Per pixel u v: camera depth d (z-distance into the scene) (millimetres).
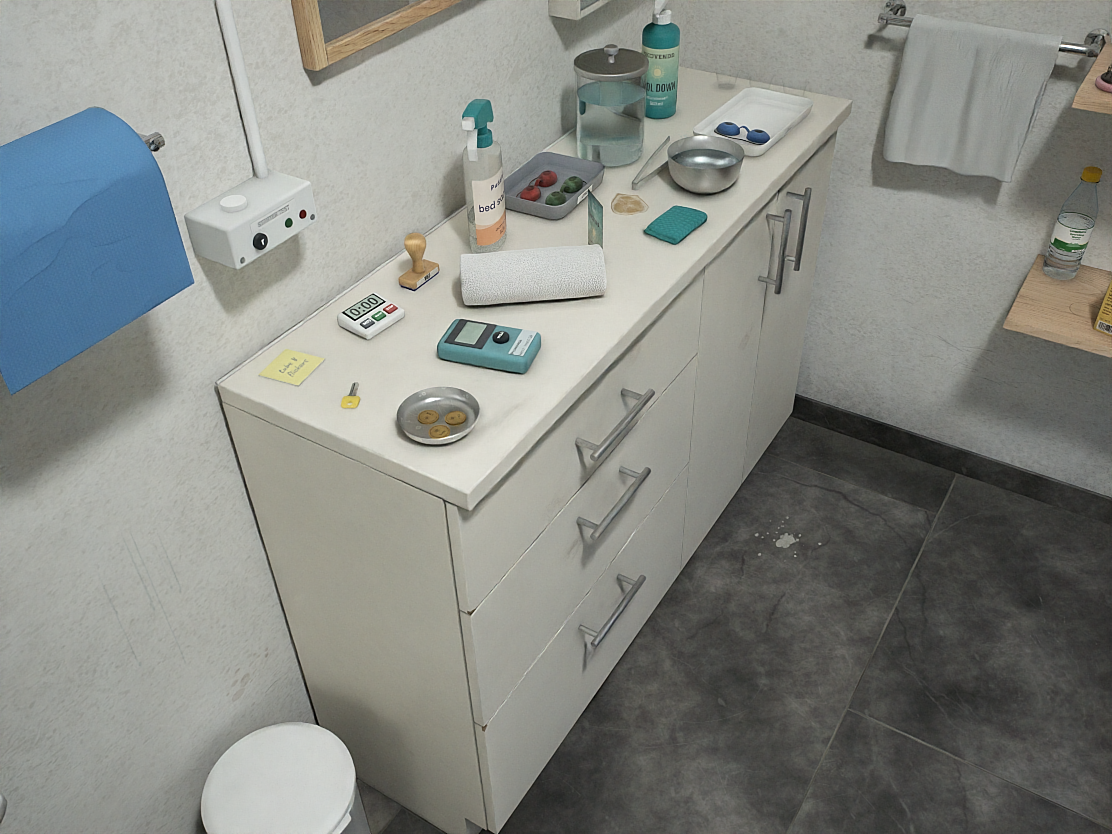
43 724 1263
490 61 1607
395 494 1224
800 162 1790
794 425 2570
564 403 1279
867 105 2050
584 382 1310
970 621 2081
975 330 2198
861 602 2127
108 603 1290
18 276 875
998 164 1911
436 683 1451
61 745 1301
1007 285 2103
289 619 1605
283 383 1304
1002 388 2241
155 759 1467
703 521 2092
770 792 1803
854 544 2253
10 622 1170
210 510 1395
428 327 1393
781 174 1721
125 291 975
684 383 1708
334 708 1713
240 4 1162
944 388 2320
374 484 1237
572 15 1679
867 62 2002
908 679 1977
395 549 1299
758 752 1864
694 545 2093
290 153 1304
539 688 1593
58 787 1321
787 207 1879
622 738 1894
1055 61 1781
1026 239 2029
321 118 1331
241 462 1393
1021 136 1850
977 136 1886
